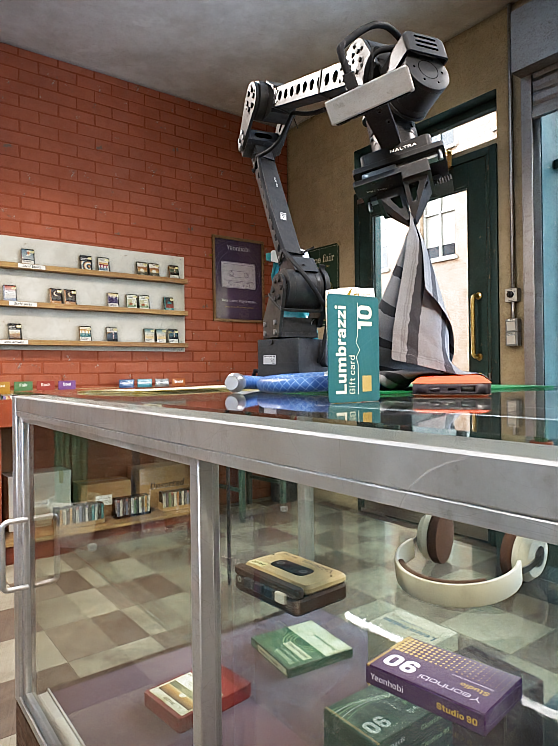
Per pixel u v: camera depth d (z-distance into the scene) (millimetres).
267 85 1051
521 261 2965
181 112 3971
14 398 876
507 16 2988
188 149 4007
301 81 912
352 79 593
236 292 4228
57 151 3458
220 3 2956
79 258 3518
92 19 3076
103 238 3628
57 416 694
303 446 317
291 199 4500
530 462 211
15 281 3293
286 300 941
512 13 2796
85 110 3565
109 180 3656
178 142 3957
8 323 3268
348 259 3992
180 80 3731
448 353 646
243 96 3959
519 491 215
